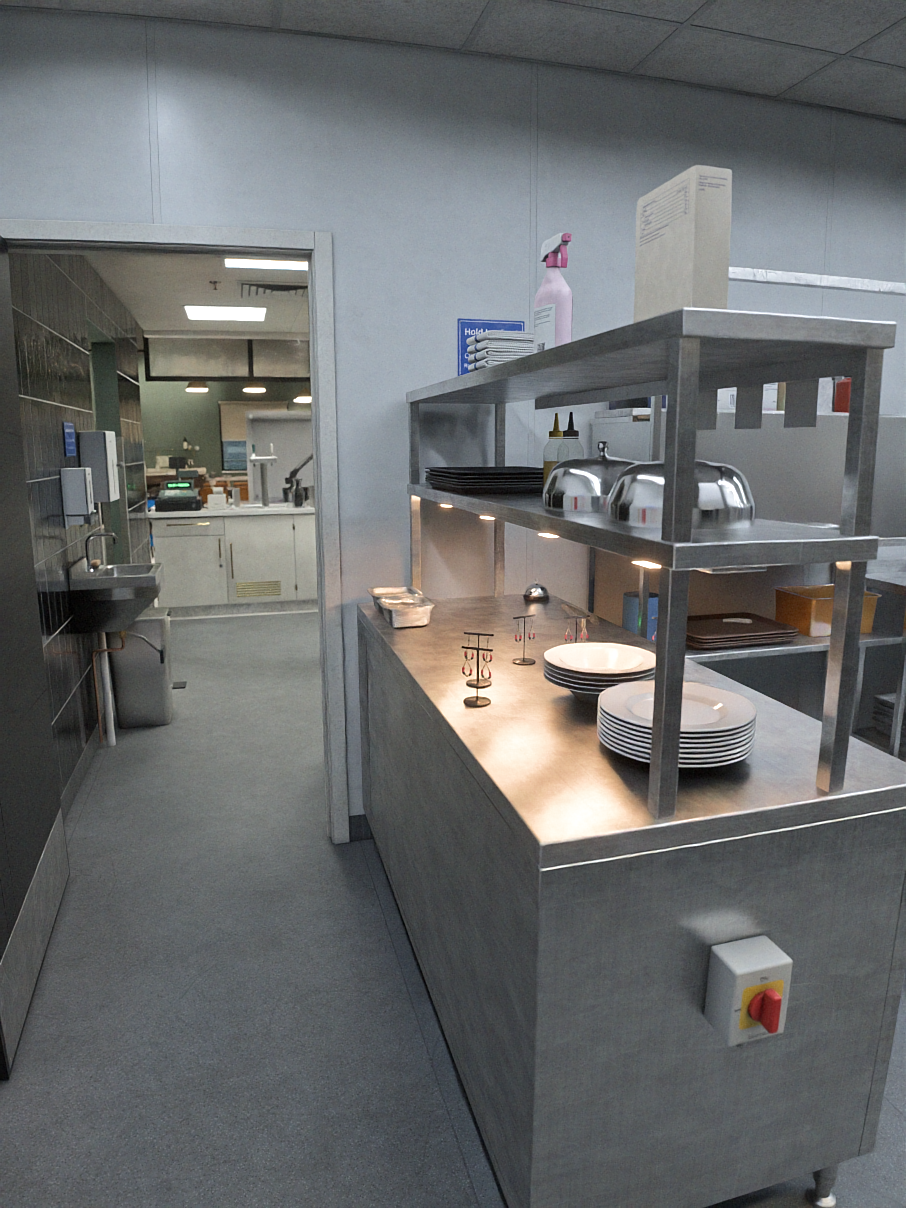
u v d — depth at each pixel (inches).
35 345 114.65
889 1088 66.47
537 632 87.94
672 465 40.30
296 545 263.68
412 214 99.03
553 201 103.44
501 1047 50.50
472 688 67.86
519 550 111.21
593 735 56.72
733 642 106.05
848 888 47.93
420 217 99.35
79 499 129.24
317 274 96.85
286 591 265.59
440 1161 60.52
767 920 46.60
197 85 89.78
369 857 107.89
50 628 116.50
